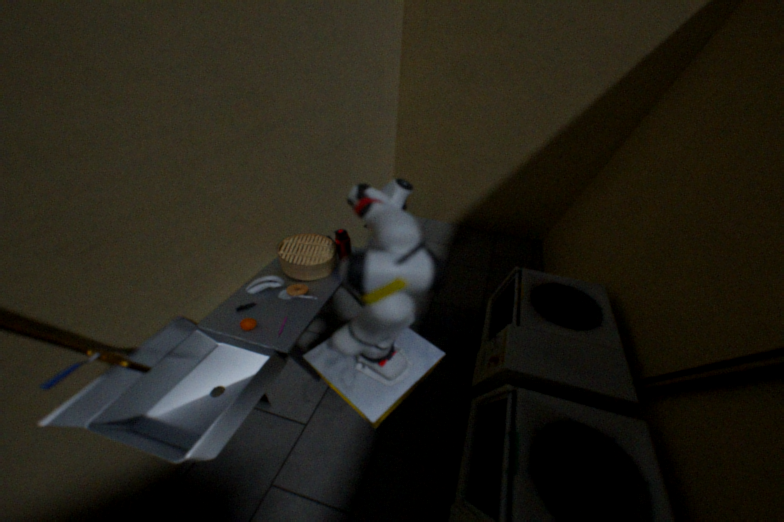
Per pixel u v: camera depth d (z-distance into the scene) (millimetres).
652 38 1518
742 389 749
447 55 1828
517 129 2093
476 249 2744
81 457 824
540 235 2899
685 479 800
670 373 926
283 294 1188
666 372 984
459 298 2215
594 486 764
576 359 1076
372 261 504
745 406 729
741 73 1166
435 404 1569
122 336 808
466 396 1616
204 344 1103
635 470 814
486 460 968
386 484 1277
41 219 565
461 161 2436
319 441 1389
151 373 920
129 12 575
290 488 1242
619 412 1117
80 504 877
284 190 1257
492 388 1315
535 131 2071
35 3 466
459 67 1865
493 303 1779
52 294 625
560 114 1936
